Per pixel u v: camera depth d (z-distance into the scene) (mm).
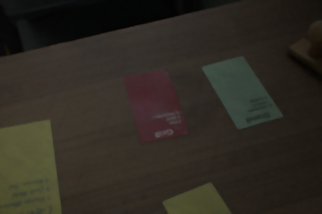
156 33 673
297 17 678
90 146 559
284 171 524
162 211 502
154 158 544
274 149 543
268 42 650
